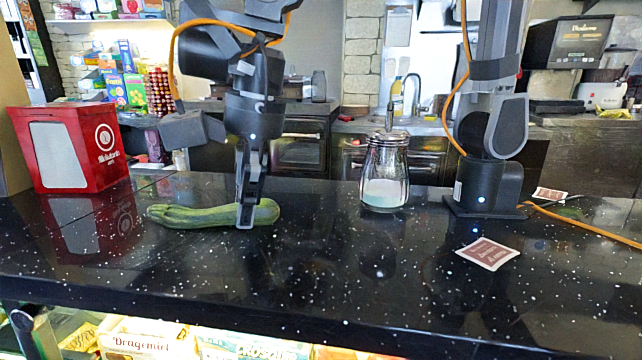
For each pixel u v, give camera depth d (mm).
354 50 2021
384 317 266
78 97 2514
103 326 487
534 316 269
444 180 1648
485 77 412
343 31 2009
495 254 355
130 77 2219
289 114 1702
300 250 367
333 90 2140
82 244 379
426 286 306
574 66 1686
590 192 1735
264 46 332
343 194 543
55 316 910
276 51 340
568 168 1714
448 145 1586
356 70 2061
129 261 345
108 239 391
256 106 330
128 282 310
